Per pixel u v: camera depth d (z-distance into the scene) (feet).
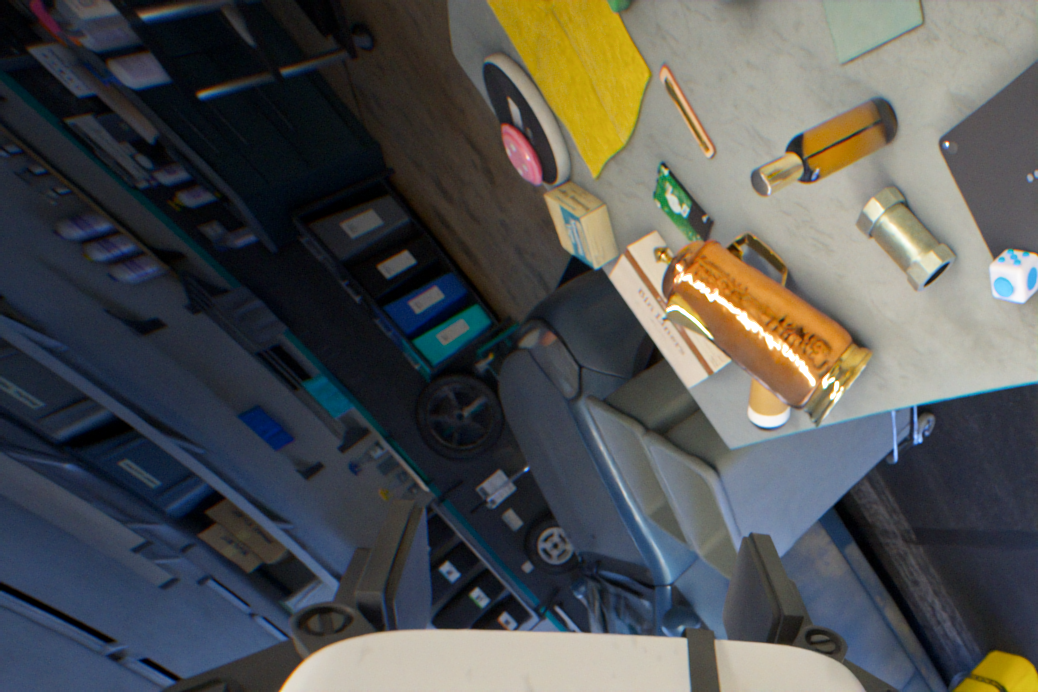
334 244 11.233
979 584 8.721
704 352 2.944
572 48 2.112
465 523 15.034
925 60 1.392
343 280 11.741
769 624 0.504
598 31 1.972
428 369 12.566
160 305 10.991
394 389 13.362
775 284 2.187
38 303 10.337
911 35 1.369
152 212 10.769
